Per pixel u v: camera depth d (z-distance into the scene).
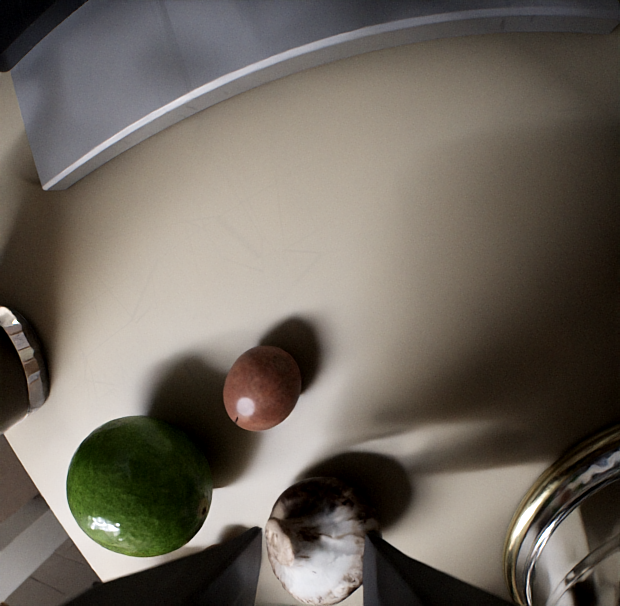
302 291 0.113
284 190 0.096
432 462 0.126
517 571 0.123
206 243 0.116
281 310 0.119
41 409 0.203
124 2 0.060
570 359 0.087
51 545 1.738
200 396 0.152
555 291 0.079
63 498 0.244
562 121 0.052
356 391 0.124
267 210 0.102
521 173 0.067
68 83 0.082
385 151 0.079
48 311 0.160
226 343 0.135
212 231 0.112
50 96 0.087
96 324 0.154
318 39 0.057
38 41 0.073
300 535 0.130
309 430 0.140
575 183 0.061
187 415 0.161
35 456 0.232
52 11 0.060
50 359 0.177
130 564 0.252
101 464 0.130
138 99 0.081
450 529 0.136
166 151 0.101
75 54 0.075
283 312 0.119
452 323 0.099
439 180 0.078
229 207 0.106
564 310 0.081
